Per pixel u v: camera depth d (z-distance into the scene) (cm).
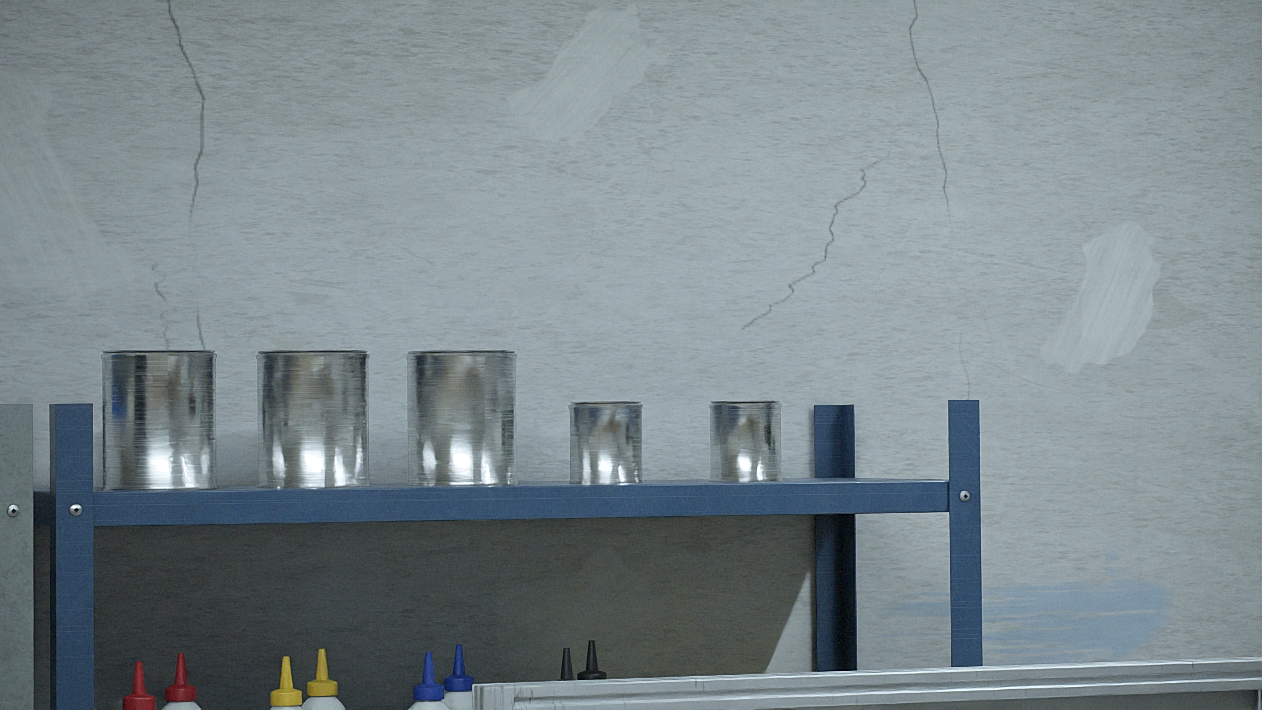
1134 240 367.6
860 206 356.3
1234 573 370.7
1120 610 365.6
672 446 348.0
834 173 355.4
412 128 339.3
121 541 327.6
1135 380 367.1
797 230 353.7
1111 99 367.2
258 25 334.0
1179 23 370.4
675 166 349.1
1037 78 364.1
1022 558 361.7
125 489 301.7
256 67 333.8
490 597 340.6
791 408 352.8
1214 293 370.9
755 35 352.7
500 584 341.0
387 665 336.6
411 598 337.7
